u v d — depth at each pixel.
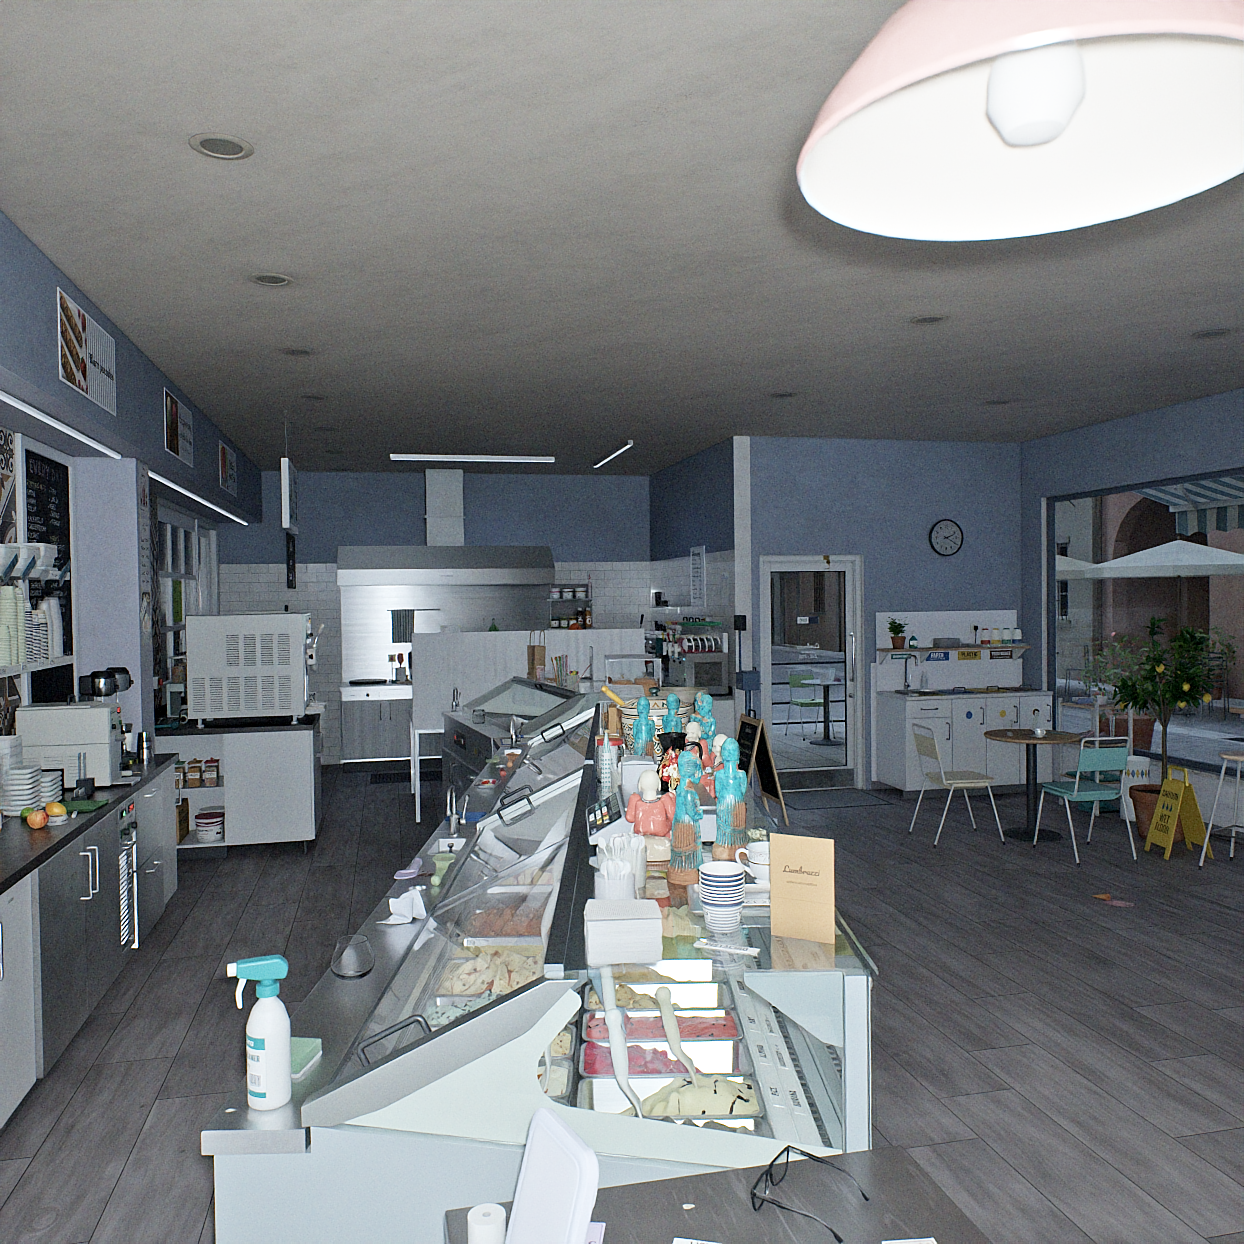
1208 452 7.454
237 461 9.265
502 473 11.535
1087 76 0.722
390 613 11.323
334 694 11.215
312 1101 1.689
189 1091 3.771
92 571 5.885
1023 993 4.582
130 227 3.819
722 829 2.406
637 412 7.815
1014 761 9.057
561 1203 1.208
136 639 5.943
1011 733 7.437
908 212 0.795
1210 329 5.543
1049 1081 3.758
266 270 4.338
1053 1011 4.382
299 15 2.450
